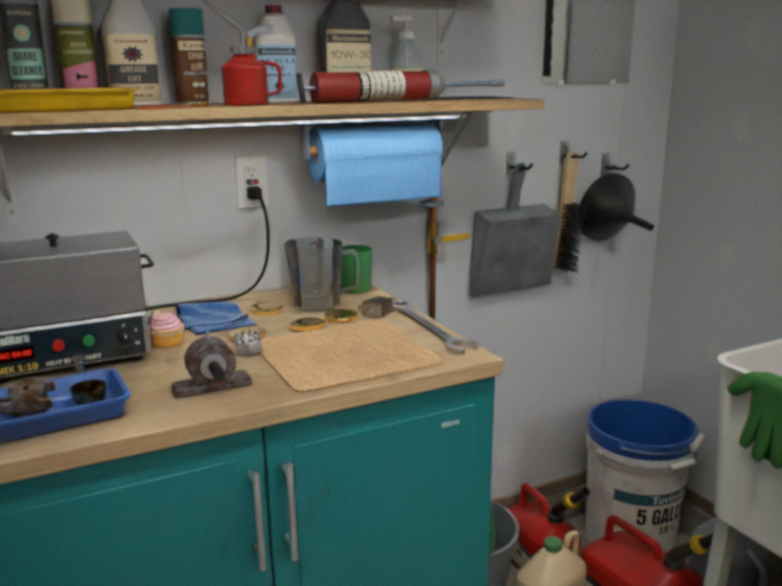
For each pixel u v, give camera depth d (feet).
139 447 3.306
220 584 3.726
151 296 5.159
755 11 5.977
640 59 6.600
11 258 3.729
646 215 7.139
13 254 3.813
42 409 3.349
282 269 5.557
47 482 3.196
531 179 6.397
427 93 4.961
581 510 7.748
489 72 5.930
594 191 6.571
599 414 7.273
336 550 4.006
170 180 5.013
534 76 6.136
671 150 6.963
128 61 4.446
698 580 5.793
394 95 4.859
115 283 3.943
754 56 6.043
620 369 7.529
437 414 4.080
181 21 4.544
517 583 5.724
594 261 6.983
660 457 6.459
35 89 4.113
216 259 5.300
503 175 6.252
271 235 5.447
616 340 7.392
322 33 5.037
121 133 4.794
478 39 5.808
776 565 6.465
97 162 4.773
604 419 7.337
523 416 7.084
